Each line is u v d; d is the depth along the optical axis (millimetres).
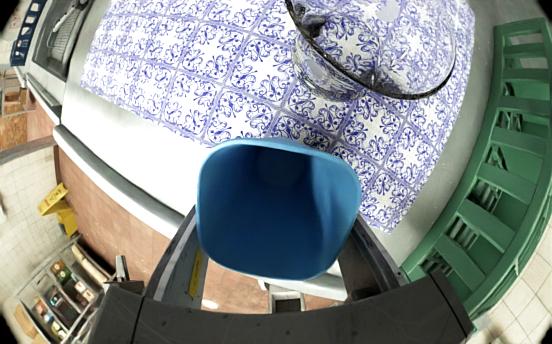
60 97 134
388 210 173
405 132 146
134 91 140
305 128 151
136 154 165
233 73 137
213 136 155
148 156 165
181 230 64
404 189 165
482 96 119
